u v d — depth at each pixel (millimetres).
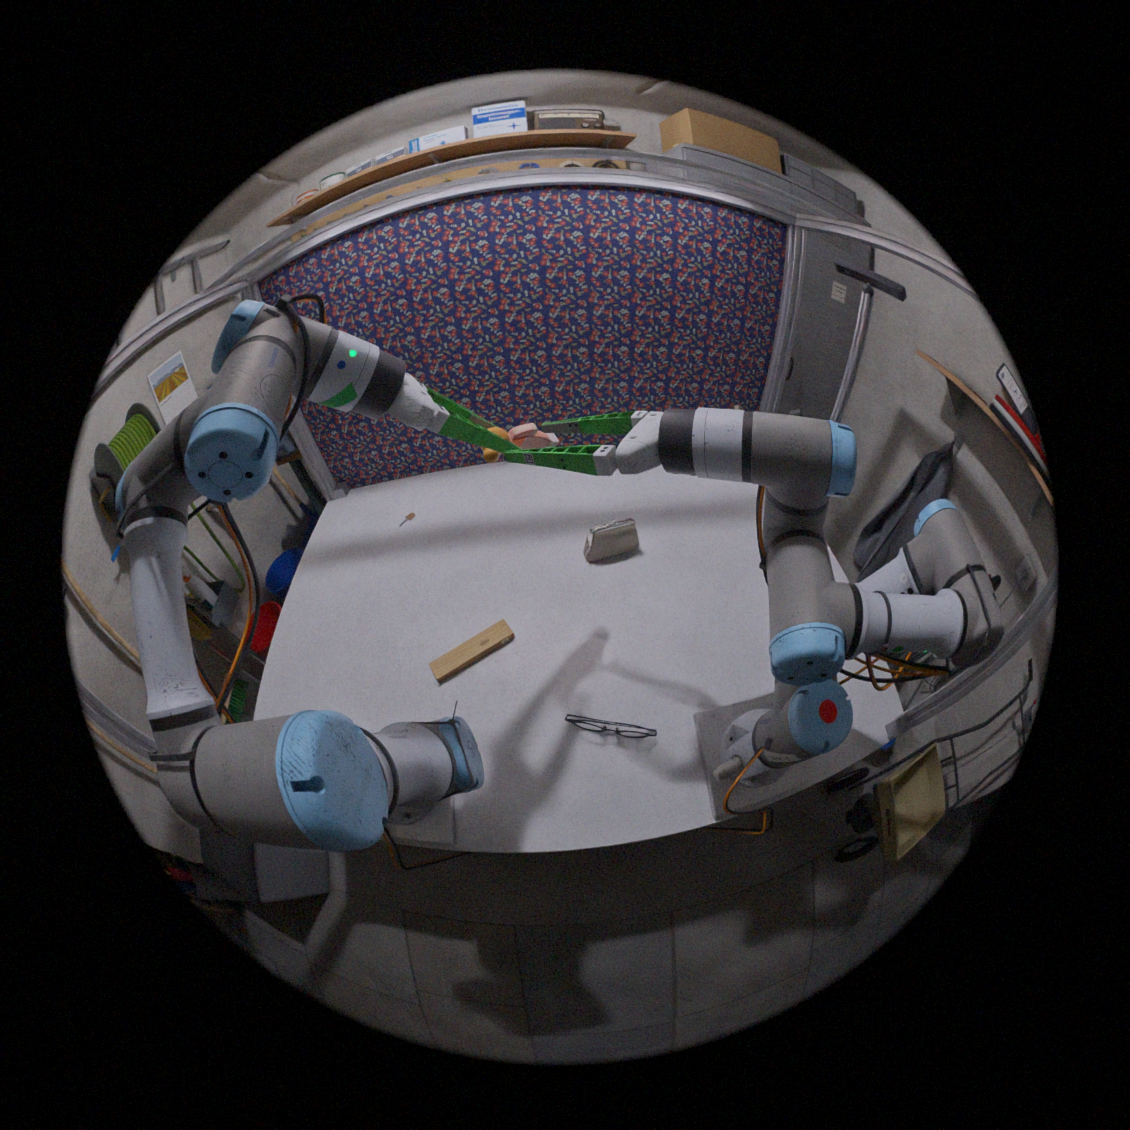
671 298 626
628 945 672
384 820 135
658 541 750
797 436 210
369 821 119
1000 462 355
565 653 604
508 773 477
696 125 316
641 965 599
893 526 956
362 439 845
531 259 546
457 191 366
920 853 483
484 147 551
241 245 556
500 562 740
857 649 191
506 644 621
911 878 404
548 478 907
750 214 409
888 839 433
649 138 549
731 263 533
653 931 702
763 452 228
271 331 136
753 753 380
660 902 783
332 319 561
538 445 435
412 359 699
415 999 420
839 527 1417
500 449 360
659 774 460
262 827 84
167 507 117
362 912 711
